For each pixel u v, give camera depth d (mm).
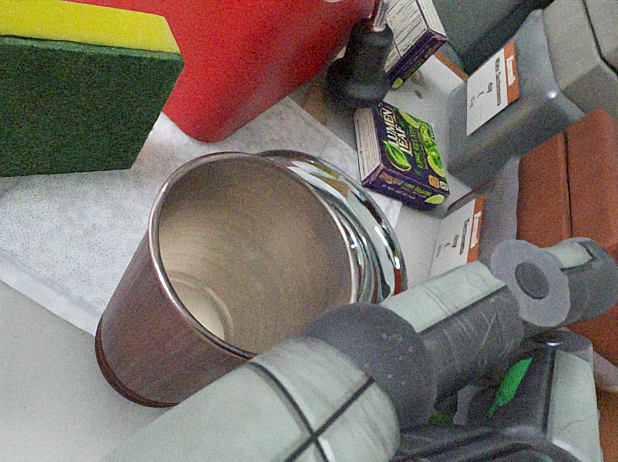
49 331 225
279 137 368
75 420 214
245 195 202
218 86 283
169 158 304
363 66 385
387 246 367
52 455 204
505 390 85
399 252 361
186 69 285
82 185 264
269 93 329
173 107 306
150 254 144
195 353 156
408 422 66
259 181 195
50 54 185
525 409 75
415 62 468
